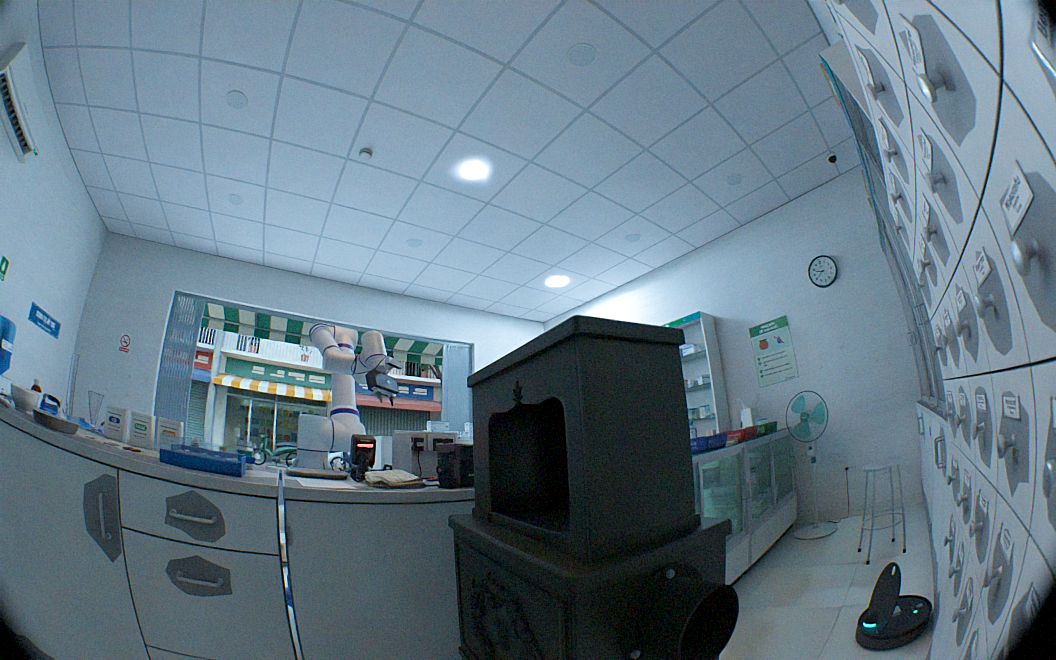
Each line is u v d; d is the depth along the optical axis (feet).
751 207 10.345
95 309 7.635
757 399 9.958
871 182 4.522
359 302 14.579
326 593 2.161
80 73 2.940
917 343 5.029
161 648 1.010
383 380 4.767
